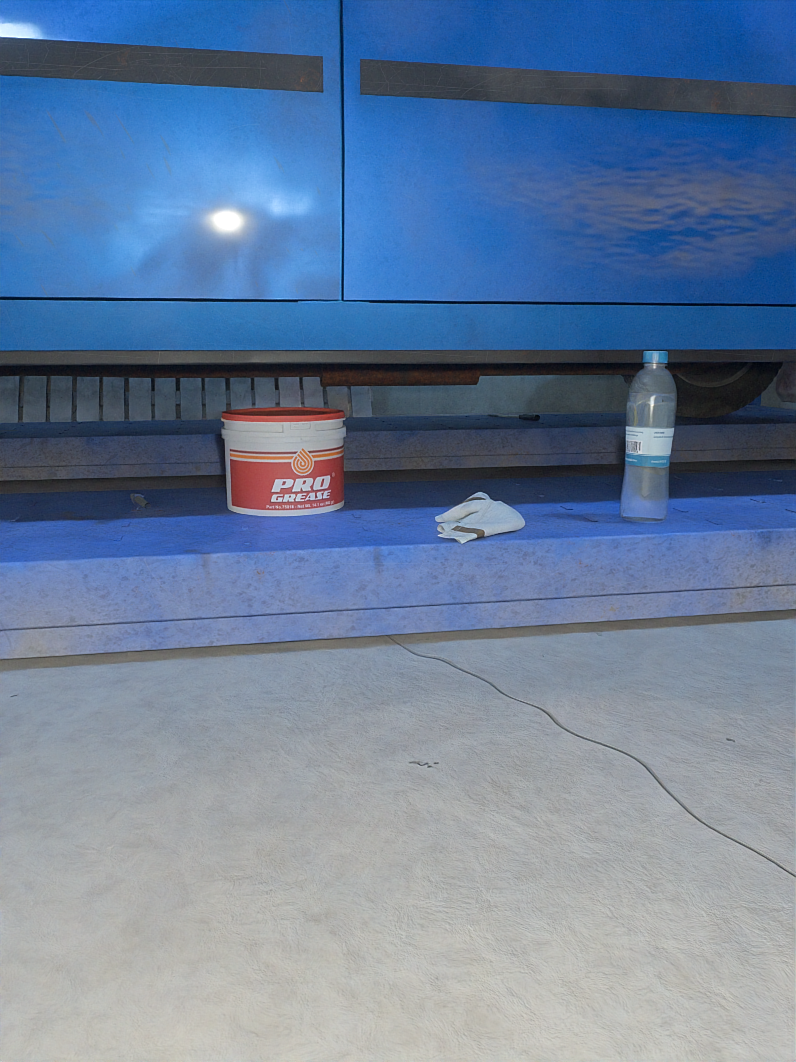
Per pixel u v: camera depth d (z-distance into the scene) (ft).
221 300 5.839
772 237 3.978
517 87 3.587
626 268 3.898
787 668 3.300
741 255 3.979
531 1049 1.514
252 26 3.366
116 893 1.946
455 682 3.165
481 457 8.389
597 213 3.793
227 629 3.399
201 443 7.861
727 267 3.986
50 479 7.990
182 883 1.982
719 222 3.909
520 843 2.141
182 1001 1.626
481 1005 1.615
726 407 9.377
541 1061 1.489
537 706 2.954
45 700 3.007
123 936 1.805
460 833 2.185
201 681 3.176
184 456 7.855
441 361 4.095
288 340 3.760
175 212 3.473
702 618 3.906
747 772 2.496
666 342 4.094
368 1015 1.591
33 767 2.529
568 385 16.001
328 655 3.442
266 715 2.884
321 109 3.472
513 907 1.897
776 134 3.850
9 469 7.594
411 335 3.848
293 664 3.345
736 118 3.800
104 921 1.852
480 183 3.662
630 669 3.291
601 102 3.663
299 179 3.523
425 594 3.526
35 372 7.208
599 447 8.600
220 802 2.334
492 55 3.554
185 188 3.454
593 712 2.905
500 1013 1.596
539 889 1.960
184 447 7.839
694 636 3.664
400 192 3.612
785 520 3.955
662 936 1.804
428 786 2.418
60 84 3.280
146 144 3.380
